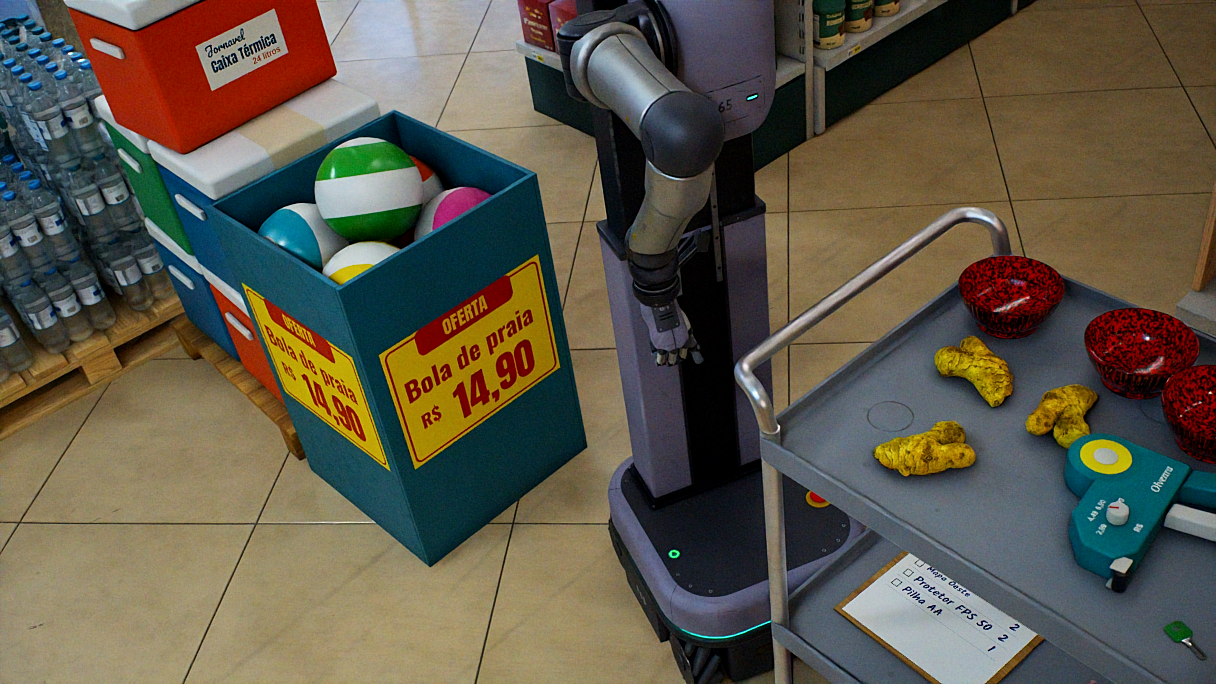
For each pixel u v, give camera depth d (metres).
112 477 2.896
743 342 2.075
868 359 1.535
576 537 2.531
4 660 2.489
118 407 3.109
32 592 2.633
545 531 2.557
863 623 1.648
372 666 2.346
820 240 3.252
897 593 1.680
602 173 1.861
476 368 2.376
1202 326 2.424
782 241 3.274
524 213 2.299
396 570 2.532
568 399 2.622
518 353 2.446
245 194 2.391
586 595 2.406
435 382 2.312
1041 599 1.221
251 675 2.371
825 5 3.509
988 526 1.305
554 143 3.887
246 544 2.659
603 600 2.390
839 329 2.947
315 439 2.652
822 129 3.666
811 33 3.466
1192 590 1.201
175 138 2.475
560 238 3.444
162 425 3.026
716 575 2.084
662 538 2.168
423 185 2.451
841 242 3.231
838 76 3.619
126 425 3.046
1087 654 1.162
